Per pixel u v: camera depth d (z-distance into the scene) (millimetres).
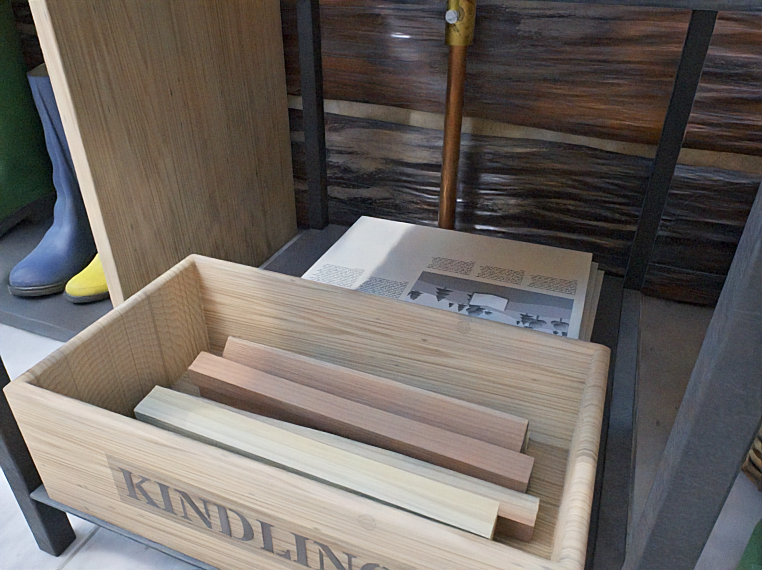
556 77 697
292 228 925
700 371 194
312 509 307
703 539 217
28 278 760
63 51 493
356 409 436
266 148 810
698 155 689
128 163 584
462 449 404
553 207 772
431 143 800
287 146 861
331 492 302
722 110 652
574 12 658
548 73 699
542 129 742
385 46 755
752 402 184
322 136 739
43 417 367
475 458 397
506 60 709
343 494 301
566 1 150
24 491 426
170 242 665
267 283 489
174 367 512
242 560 361
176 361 513
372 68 775
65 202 815
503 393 452
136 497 372
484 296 612
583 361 412
